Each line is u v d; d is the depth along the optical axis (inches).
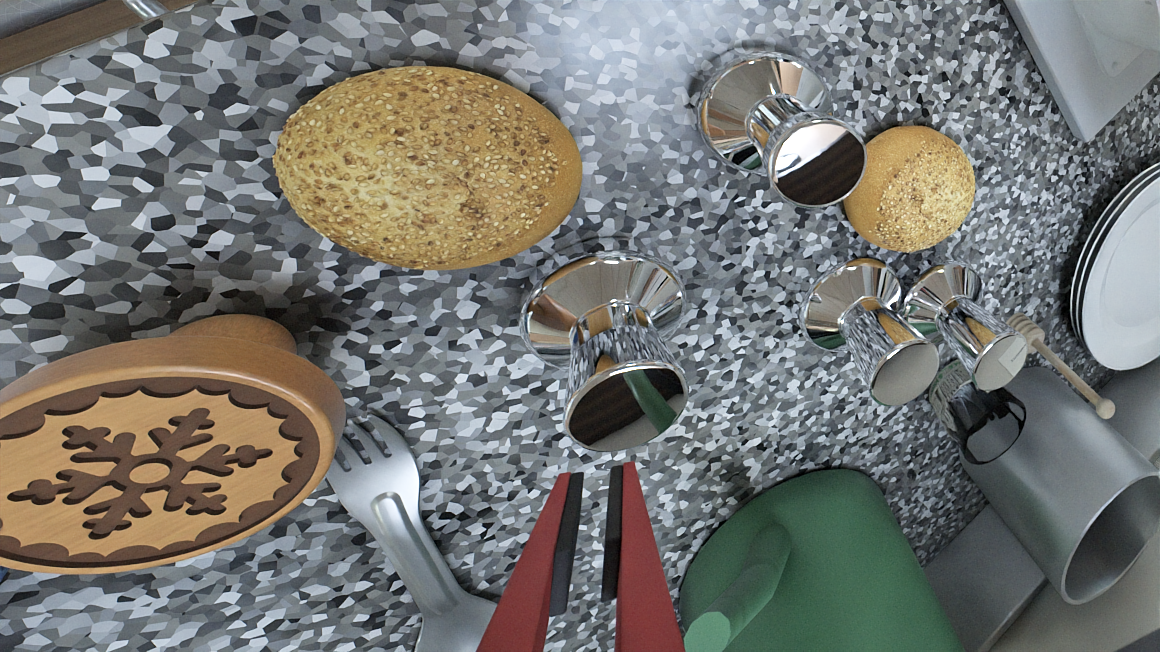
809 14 11.30
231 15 6.96
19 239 6.48
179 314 7.45
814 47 11.57
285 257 7.91
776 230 12.30
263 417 6.50
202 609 8.47
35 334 6.76
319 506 8.98
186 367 6.02
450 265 8.31
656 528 12.74
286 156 7.07
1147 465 16.33
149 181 6.96
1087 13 14.45
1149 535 17.44
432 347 9.26
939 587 18.63
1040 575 18.22
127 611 7.97
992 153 15.33
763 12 10.78
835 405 14.76
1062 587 14.89
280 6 7.19
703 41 10.31
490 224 8.20
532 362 10.23
